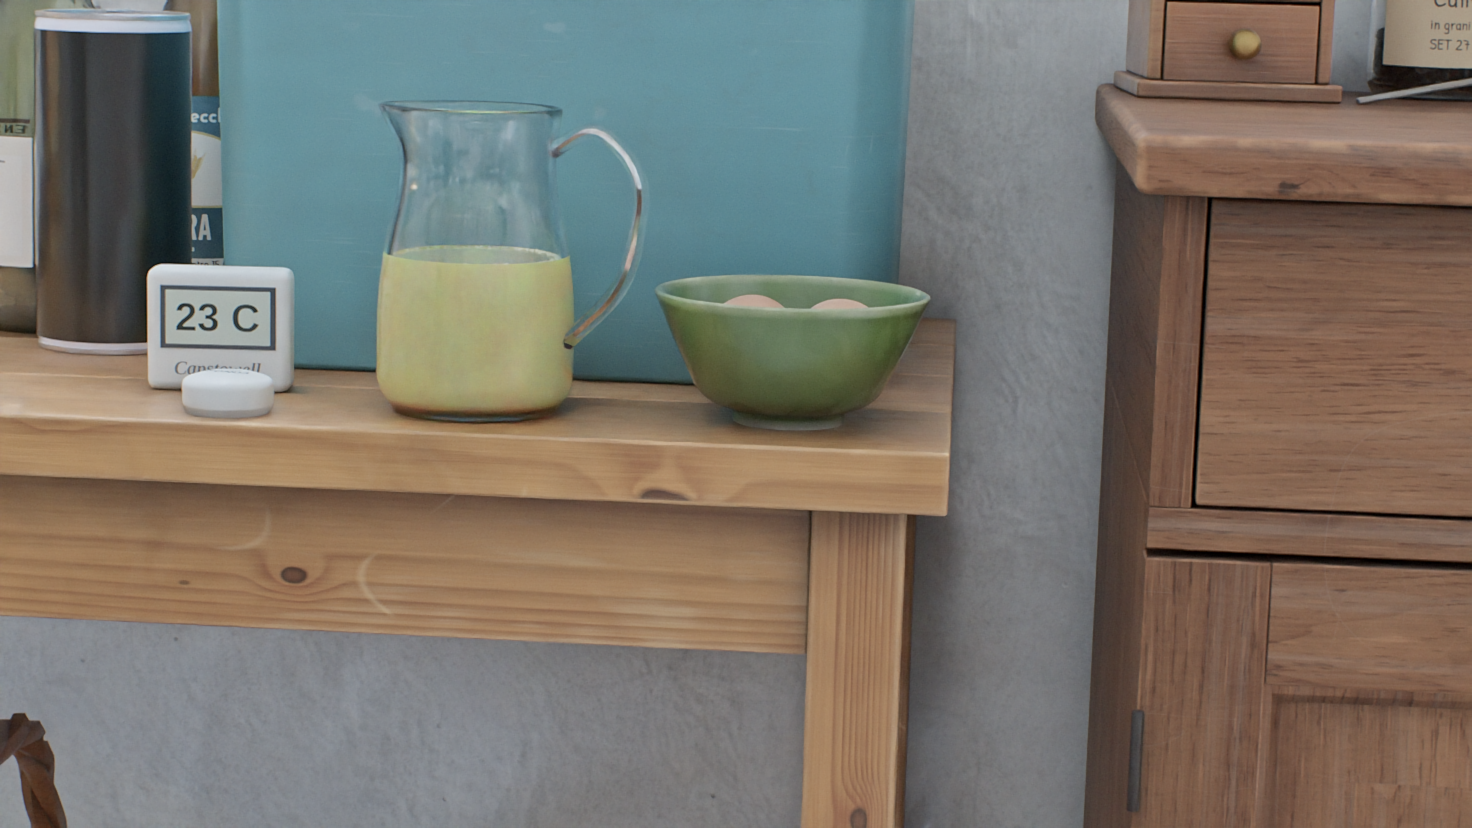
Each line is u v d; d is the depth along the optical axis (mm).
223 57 1546
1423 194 1343
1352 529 1390
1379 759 1410
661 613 1429
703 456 1373
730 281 1486
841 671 1413
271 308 1470
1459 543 1387
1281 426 1384
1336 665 1400
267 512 1438
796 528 1417
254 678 1933
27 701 1949
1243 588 1398
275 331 1472
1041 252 1845
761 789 1917
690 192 1524
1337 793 1413
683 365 1541
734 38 1508
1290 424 1384
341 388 1500
